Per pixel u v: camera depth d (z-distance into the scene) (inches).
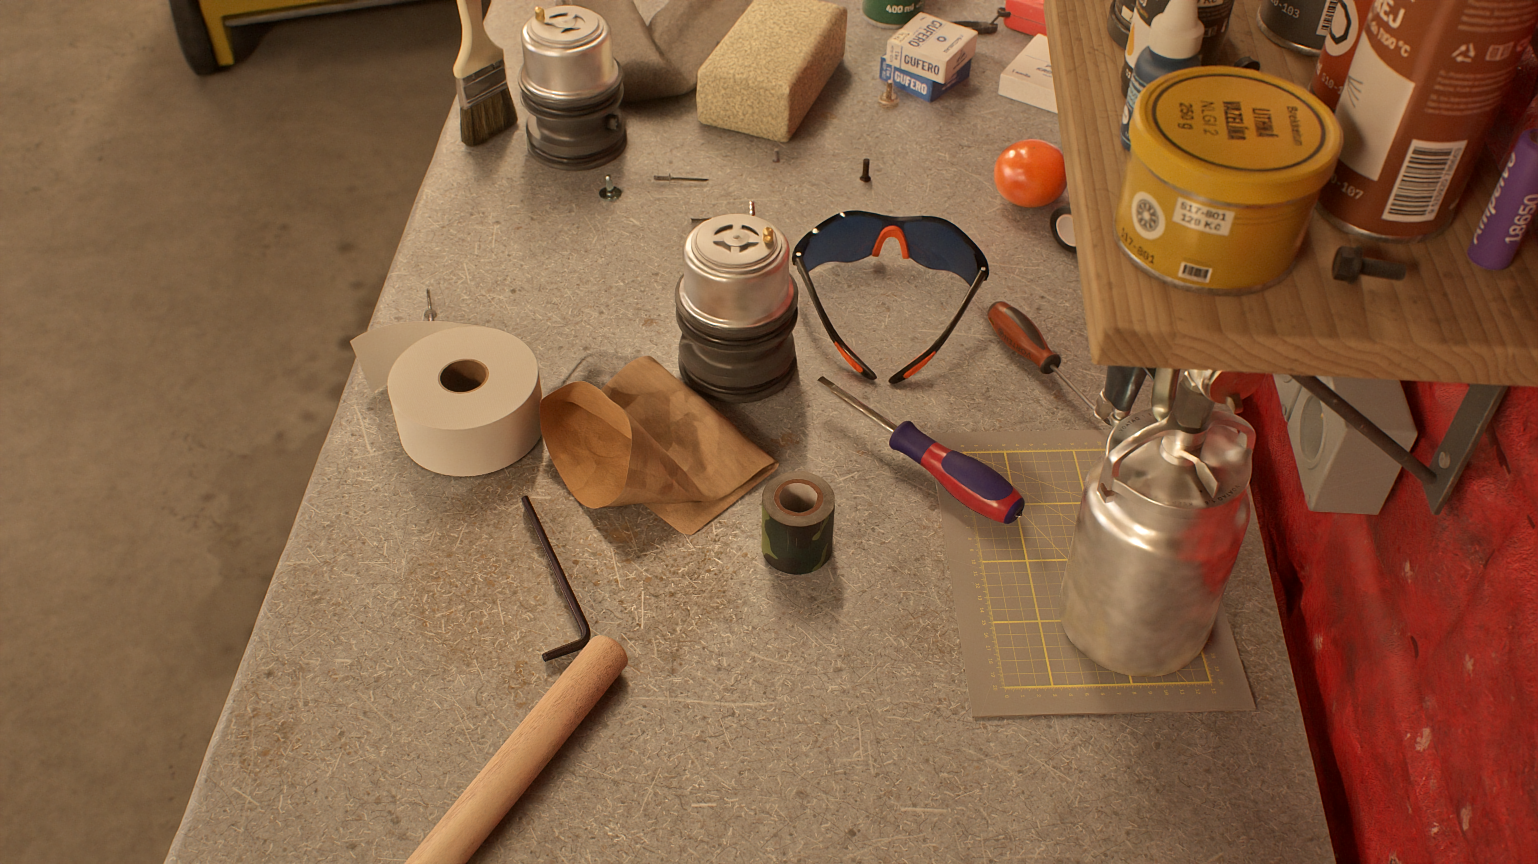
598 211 47.99
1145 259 24.48
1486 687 27.56
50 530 83.64
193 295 98.17
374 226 103.68
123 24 122.20
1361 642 33.71
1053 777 33.42
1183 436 31.20
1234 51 29.62
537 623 36.28
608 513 38.86
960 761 33.69
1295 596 39.42
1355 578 34.24
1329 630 35.73
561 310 44.54
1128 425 32.92
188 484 86.27
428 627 36.14
